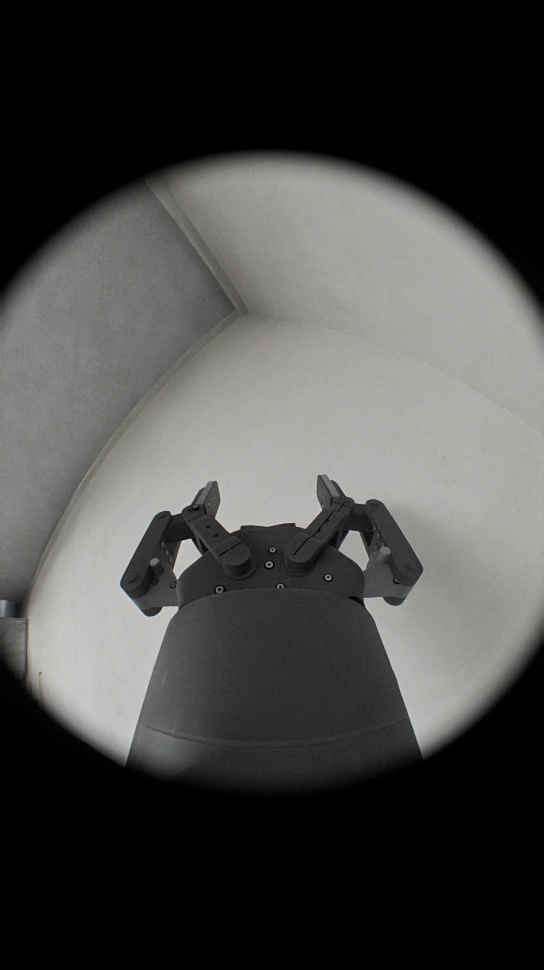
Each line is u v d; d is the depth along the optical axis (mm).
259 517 250
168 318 594
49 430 603
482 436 152
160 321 588
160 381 667
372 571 78
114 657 272
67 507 795
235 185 164
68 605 463
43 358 442
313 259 223
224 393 420
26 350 389
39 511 779
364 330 271
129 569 76
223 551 78
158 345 645
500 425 144
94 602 376
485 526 127
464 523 138
